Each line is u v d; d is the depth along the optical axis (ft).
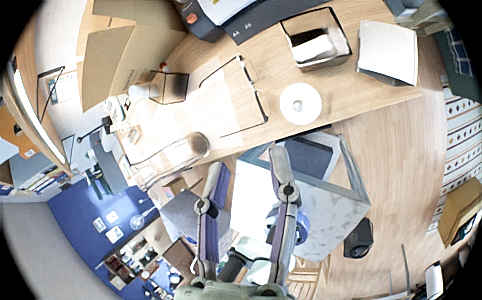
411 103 1.781
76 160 3.708
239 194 1.800
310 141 2.998
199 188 6.642
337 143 2.778
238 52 0.873
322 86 0.729
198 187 6.649
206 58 0.997
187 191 5.257
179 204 4.640
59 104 1.178
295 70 0.766
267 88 0.894
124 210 9.024
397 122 2.173
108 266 5.704
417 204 2.210
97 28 0.654
